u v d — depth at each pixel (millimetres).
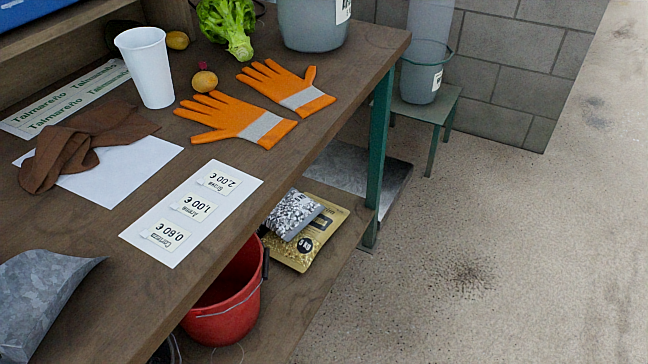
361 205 1537
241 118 832
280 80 933
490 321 1452
